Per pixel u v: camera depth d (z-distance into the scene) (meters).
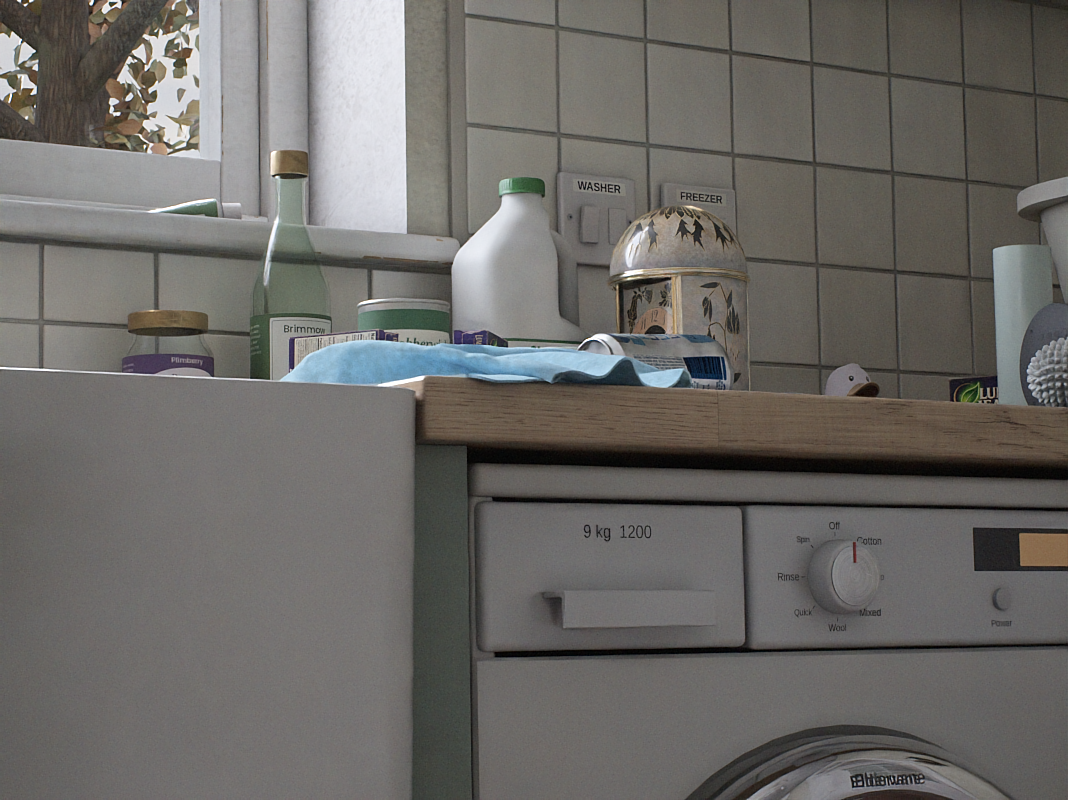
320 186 2.423
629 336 1.943
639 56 2.431
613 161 2.402
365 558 1.501
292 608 1.472
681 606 1.653
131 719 1.411
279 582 1.468
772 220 2.502
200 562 1.442
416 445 1.580
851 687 1.763
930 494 1.817
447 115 2.315
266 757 1.455
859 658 1.770
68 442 1.404
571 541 1.641
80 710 1.395
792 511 1.745
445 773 1.569
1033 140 2.708
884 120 2.594
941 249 2.621
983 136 2.668
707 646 1.698
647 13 2.441
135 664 1.415
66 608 1.395
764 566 1.726
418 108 2.298
